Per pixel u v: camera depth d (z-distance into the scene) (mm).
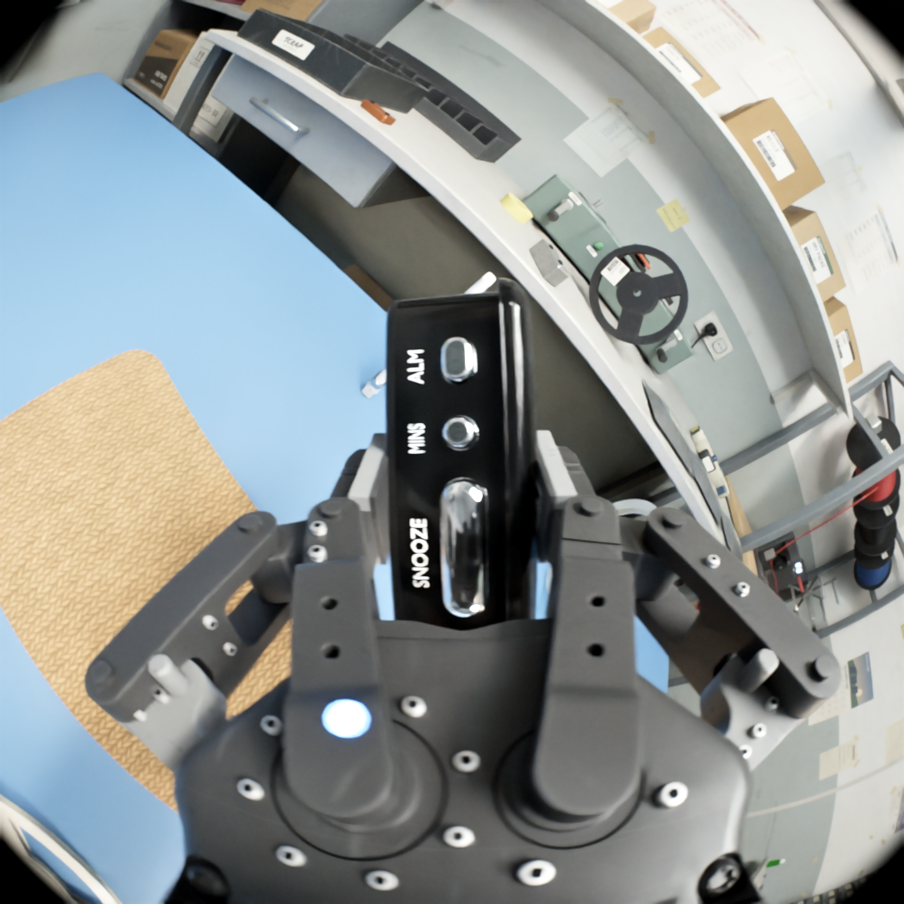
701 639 61
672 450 615
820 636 1103
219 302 341
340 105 381
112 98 260
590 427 1350
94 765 99
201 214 360
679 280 522
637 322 581
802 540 1318
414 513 105
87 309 224
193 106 411
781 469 1170
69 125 191
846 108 292
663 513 79
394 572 105
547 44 601
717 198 746
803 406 996
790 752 865
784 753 889
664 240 887
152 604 55
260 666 230
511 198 586
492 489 102
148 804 111
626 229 908
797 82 350
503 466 102
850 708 744
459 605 99
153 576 205
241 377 330
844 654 974
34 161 150
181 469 253
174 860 89
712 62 462
